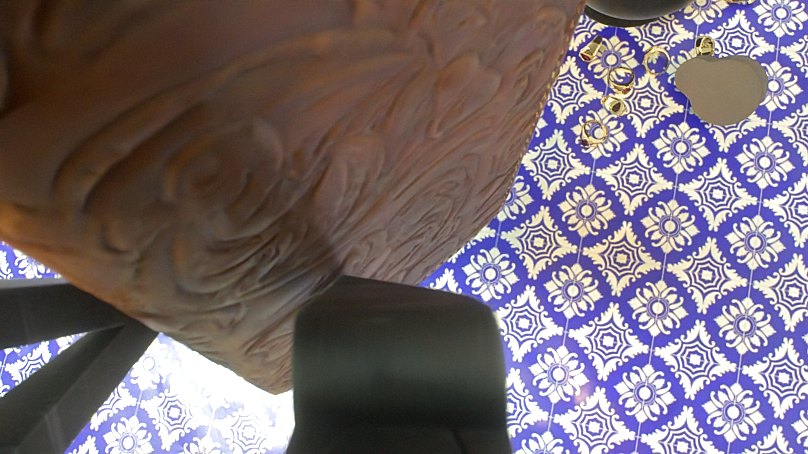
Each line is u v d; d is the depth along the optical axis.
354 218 0.107
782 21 0.456
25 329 0.088
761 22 0.458
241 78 0.059
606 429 0.419
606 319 0.432
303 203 0.089
